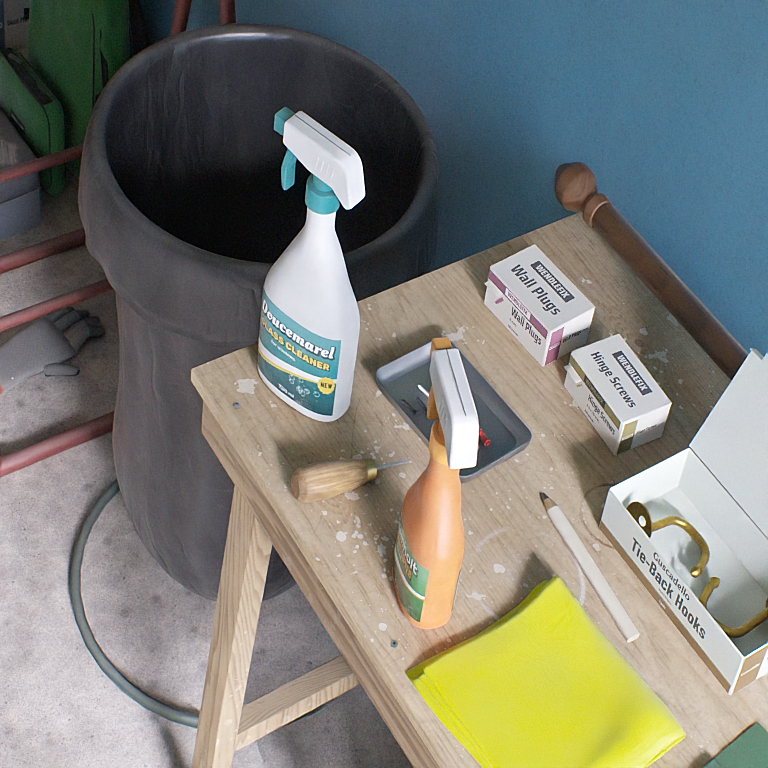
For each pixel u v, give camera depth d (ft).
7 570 8.044
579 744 4.648
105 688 7.685
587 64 6.334
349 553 5.007
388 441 5.326
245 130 7.294
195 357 6.499
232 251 7.660
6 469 8.377
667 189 6.125
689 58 5.833
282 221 7.564
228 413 5.312
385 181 7.072
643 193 6.251
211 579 7.335
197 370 5.418
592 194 5.945
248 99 7.208
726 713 4.808
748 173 5.731
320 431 5.315
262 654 7.924
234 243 7.634
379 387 5.438
